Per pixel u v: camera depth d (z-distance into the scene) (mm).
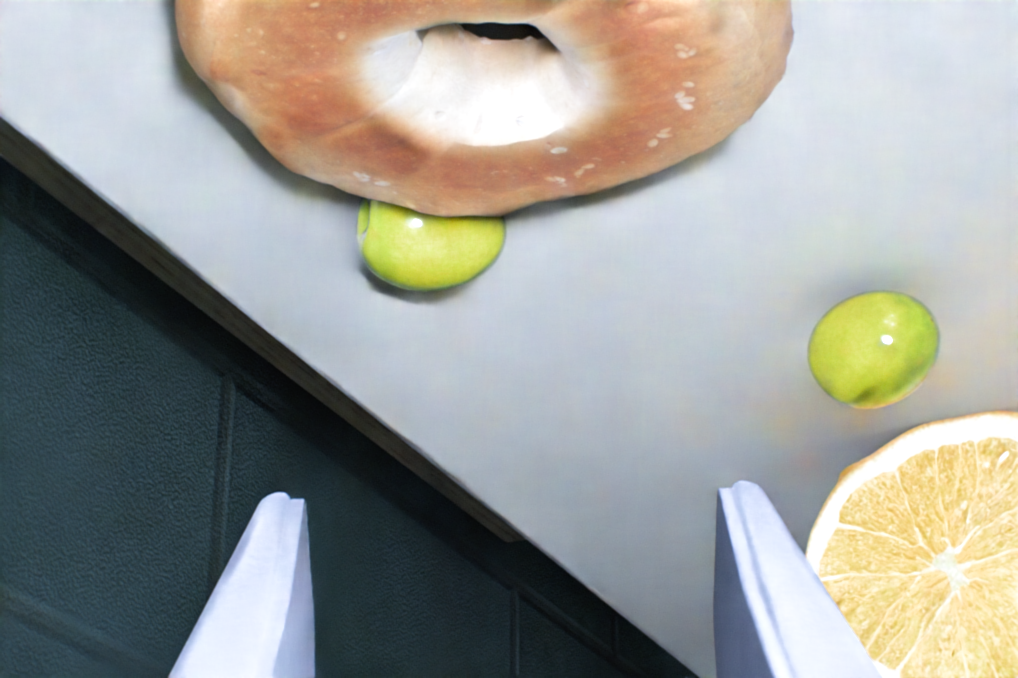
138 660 1040
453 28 297
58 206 1054
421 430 456
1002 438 443
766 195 364
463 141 300
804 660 117
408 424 453
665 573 540
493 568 1483
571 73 289
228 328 1052
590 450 466
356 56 278
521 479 482
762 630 121
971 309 403
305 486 1244
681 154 301
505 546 1512
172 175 358
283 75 282
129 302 1100
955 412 448
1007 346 418
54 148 349
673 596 556
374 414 450
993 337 414
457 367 427
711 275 391
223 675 117
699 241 379
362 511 1308
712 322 409
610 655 1669
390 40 278
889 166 355
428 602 1371
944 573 437
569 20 269
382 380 433
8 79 330
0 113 340
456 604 1412
